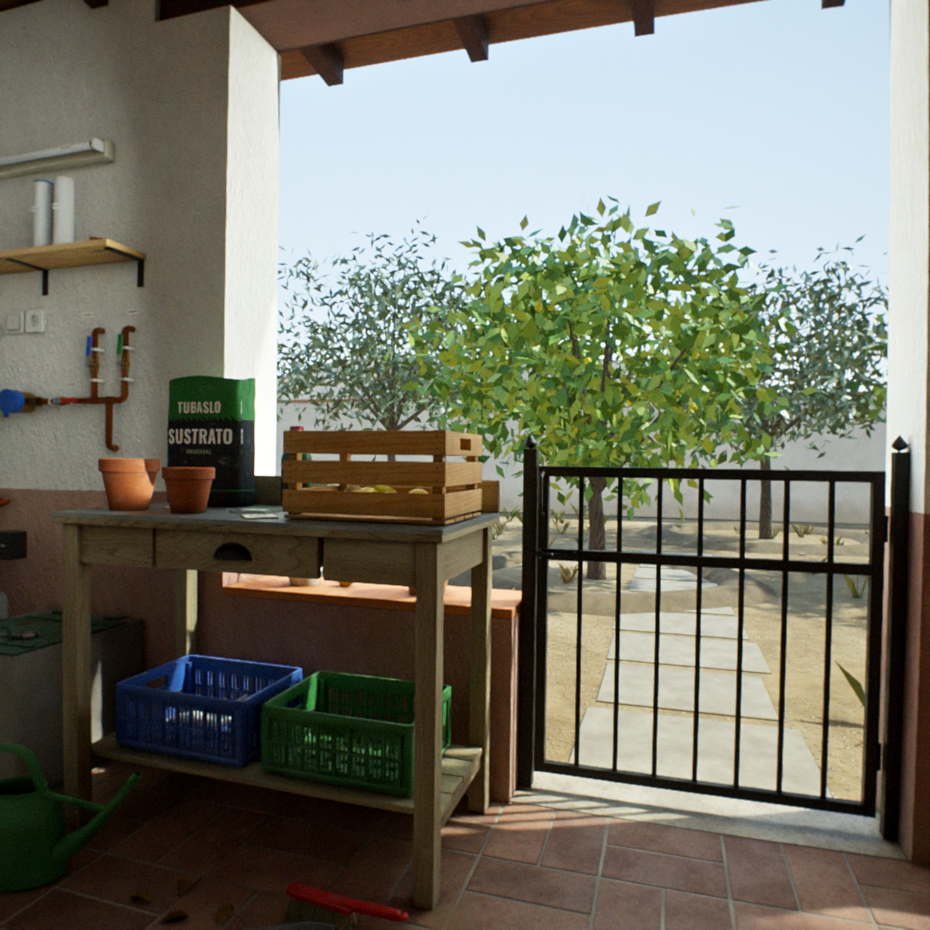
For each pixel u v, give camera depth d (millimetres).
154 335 2241
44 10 2375
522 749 1996
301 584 2184
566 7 2362
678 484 5242
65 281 2352
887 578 1851
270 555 1553
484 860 1622
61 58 2353
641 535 8996
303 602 2086
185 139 2199
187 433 1969
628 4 2334
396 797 1550
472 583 1839
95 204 2311
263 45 2325
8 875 1455
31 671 1846
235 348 2214
